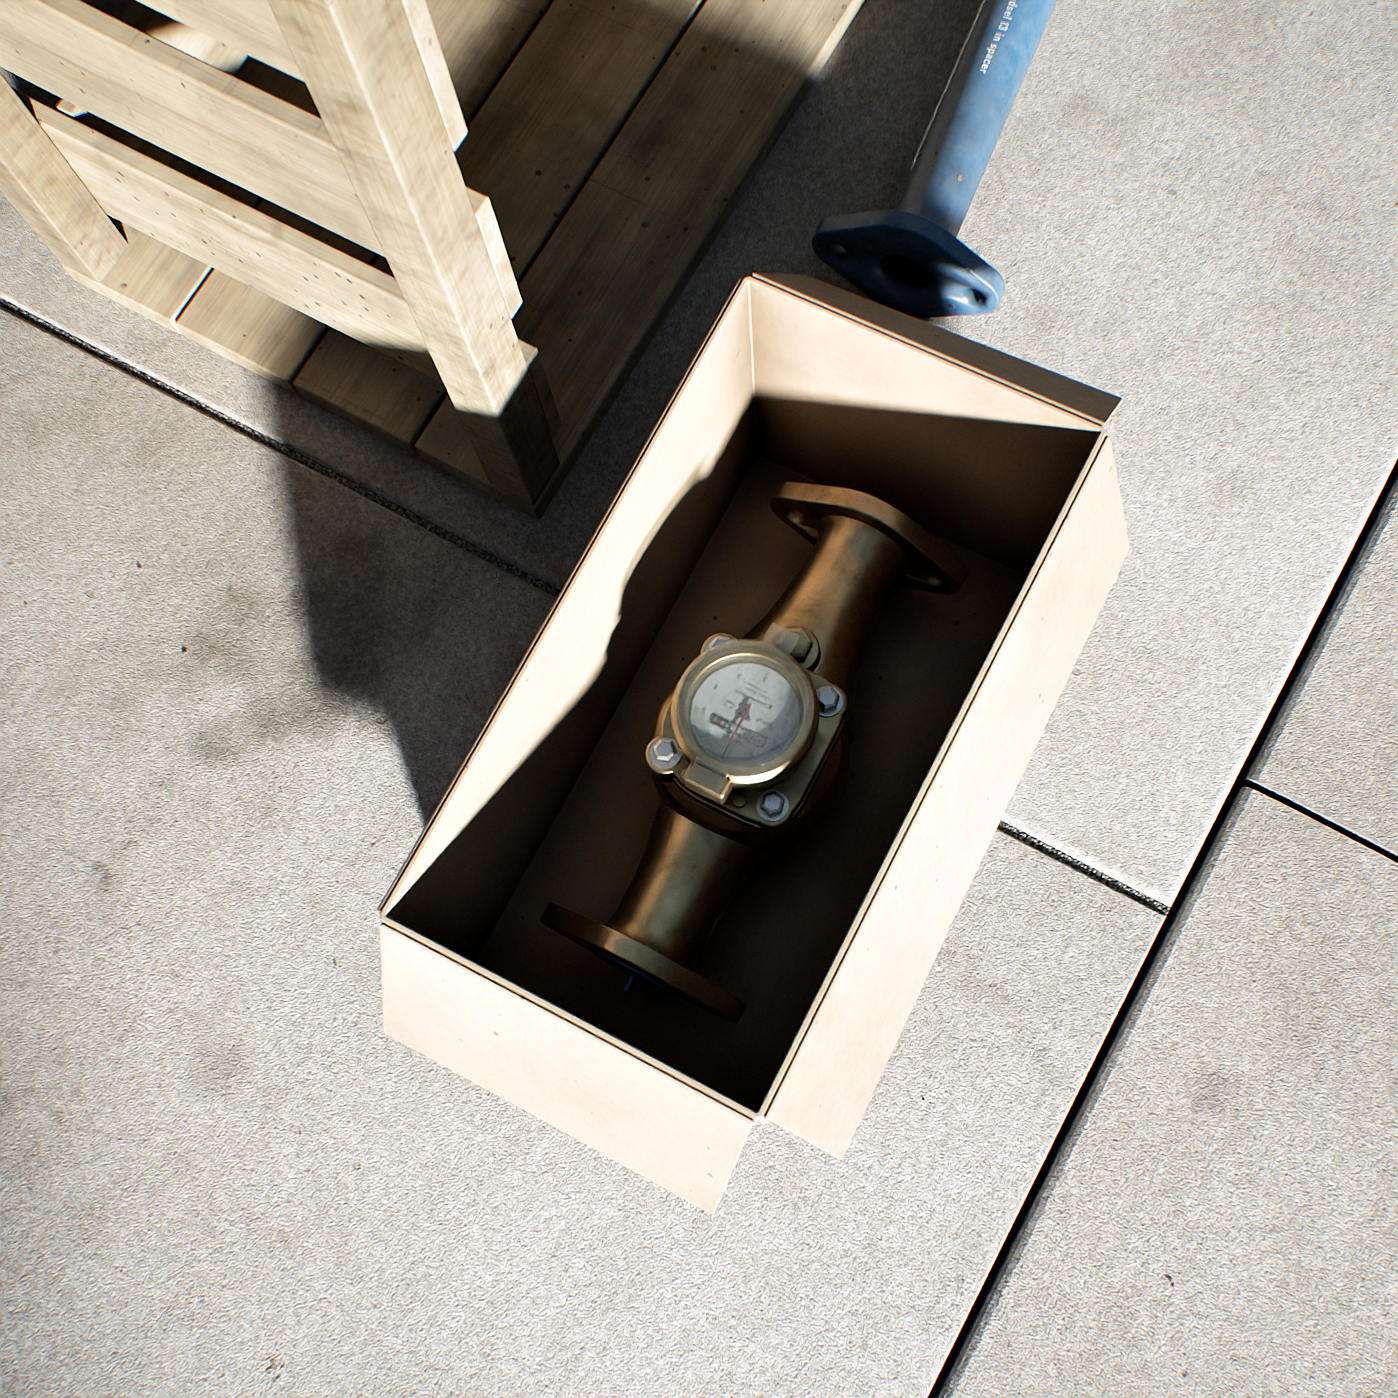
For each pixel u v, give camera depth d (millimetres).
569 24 1029
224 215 865
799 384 840
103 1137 873
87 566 967
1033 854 883
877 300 974
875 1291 827
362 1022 881
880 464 882
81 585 964
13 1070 886
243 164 783
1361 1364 811
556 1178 852
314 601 952
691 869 800
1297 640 907
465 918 820
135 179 887
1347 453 936
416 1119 865
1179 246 979
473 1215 850
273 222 860
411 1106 867
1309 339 957
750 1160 848
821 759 774
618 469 963
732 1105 660
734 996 797
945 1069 855
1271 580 918
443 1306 838
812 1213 839
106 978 897
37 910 910
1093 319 970
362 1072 874
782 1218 839
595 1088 707
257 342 980
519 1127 860
